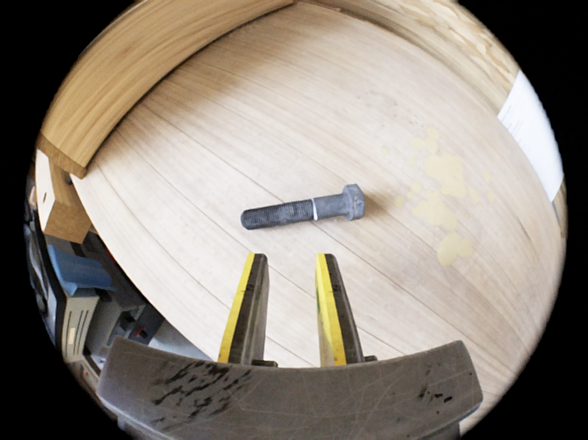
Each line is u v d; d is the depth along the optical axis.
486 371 0.133
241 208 0.164
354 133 0.185
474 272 0.161
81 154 0.146
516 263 0.165
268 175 0.171
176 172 0.169
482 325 0.148
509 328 0.145
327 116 0.188
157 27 0.125
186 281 0.149
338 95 0.196
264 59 0.206
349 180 0.174
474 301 0.154
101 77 0.112
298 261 0.157
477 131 0.204
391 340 0.145
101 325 0.460
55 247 0.330
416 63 0.227
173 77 0.198
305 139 0.181
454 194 0.177
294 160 0.175
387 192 0.173
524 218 0.181
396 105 0.199
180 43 0.172
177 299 0.145
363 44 0.227
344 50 0.219
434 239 0.166
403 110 0.198
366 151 0.181
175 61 0.188
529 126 0.221
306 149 0.178
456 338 0.145
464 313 0.151
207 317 0.144
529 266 0.165
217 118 0.183
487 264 0.163
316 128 0.184
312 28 0.231
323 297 0.075
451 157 0.187
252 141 0.178
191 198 0.164
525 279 0.161
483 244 0.168
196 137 0.177
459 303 0.153
